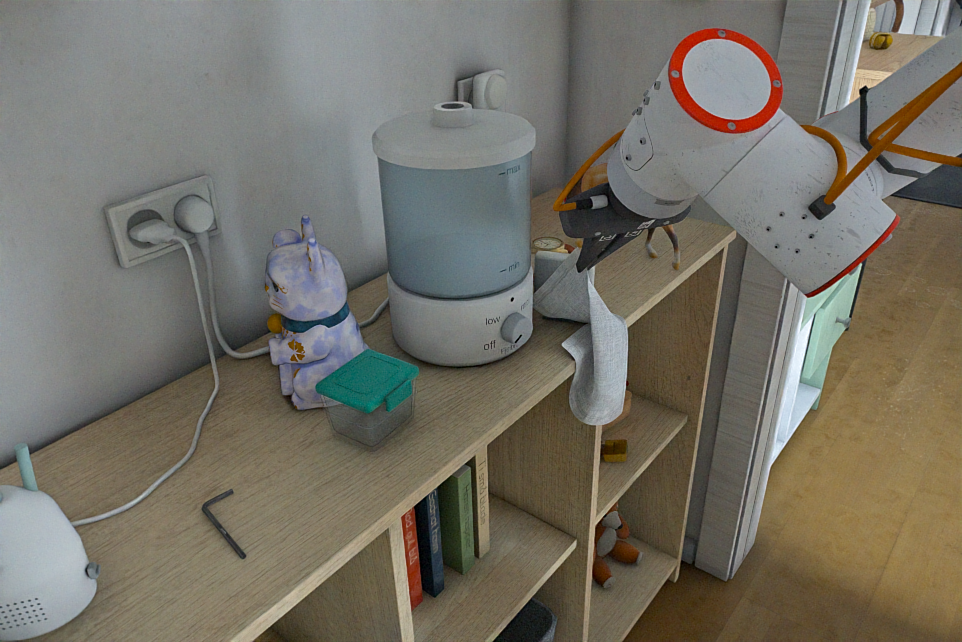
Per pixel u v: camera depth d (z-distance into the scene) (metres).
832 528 1.612
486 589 0.989
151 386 0.810
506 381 0.793
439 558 0.957
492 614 0.955
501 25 1.094
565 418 0.978
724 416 1.335
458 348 0.796
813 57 1.008
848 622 1.406
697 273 1.181
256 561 0.587
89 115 0.677
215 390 0.785
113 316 0.752
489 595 0.981
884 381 2.079
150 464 0.692
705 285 1.181
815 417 1.948
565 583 1.123
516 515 1.105
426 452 0.696
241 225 0.841
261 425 0.738
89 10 0.652
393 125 0.770
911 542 1.572
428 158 0.695
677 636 1.390
